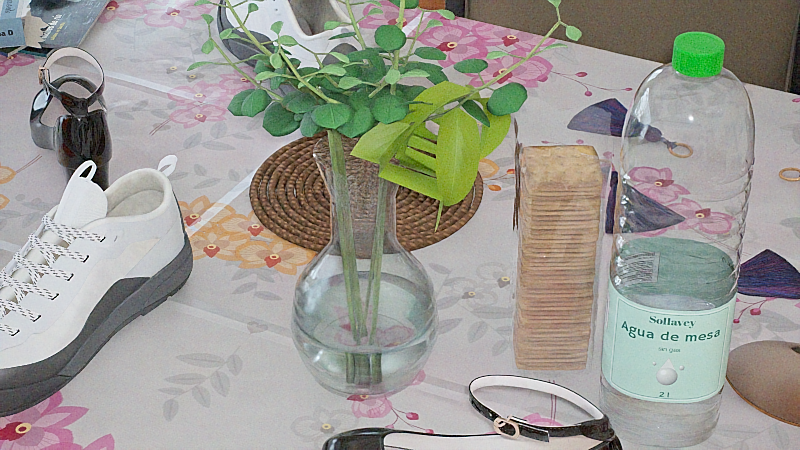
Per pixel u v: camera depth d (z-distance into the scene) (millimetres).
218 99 1853
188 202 1686
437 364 1479
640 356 1344
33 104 1798
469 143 1301
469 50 1946
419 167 1329
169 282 1542
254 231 1645
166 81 1885
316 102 1311
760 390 1415
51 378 1431
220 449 1387
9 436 1395
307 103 1308
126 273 1493
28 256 1451
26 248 1460
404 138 1309
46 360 1422
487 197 1697
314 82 1292
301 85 1274
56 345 1429
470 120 1305
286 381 1459
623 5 2201
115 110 1832
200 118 1820
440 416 1423
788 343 1433
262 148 1771
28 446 1385
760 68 2240
